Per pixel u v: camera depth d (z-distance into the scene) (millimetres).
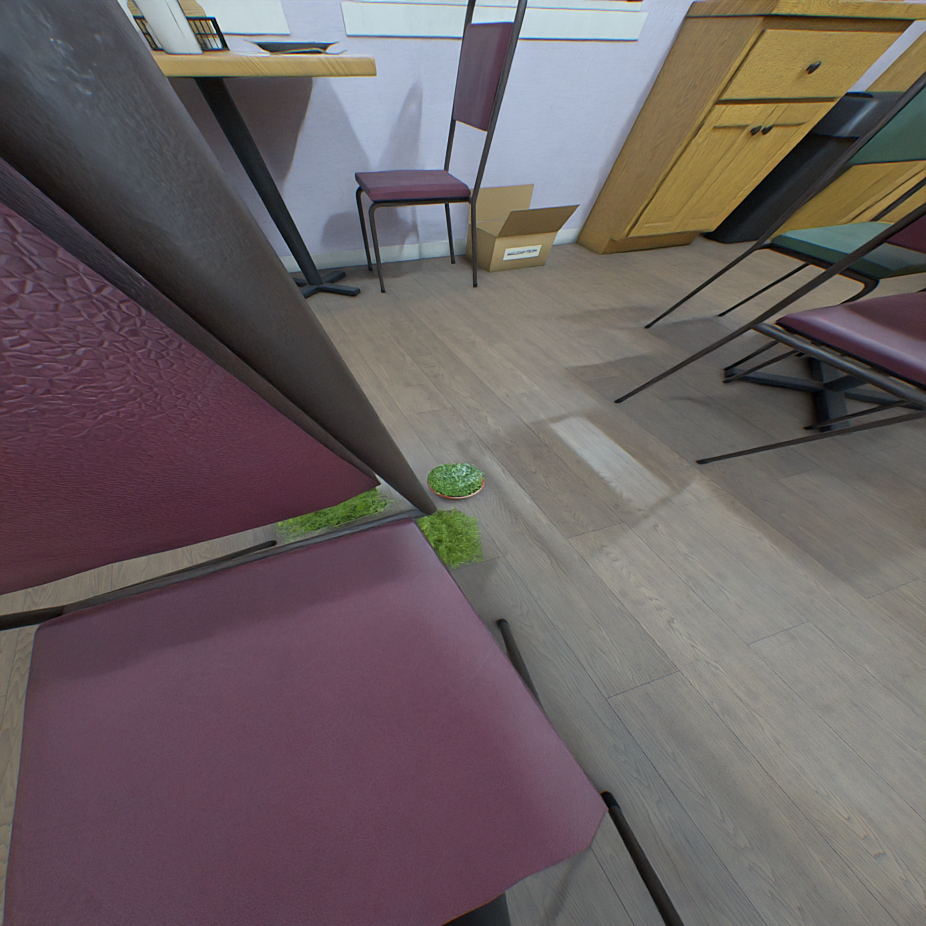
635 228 1441
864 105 1134
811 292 1402
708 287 1422
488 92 775
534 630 588
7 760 477
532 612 607
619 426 903
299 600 254
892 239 392
